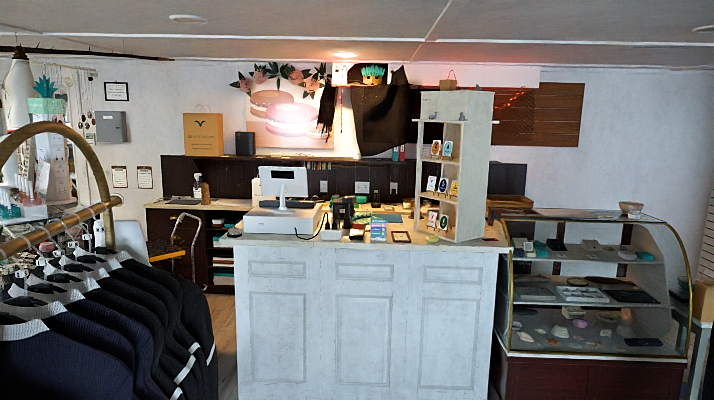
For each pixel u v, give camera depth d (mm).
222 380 2986
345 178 4428
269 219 2586
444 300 2582
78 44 3171
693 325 2434
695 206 4367
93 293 991
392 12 2009
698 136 4243
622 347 2489
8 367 809
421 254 2528
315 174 4431
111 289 1050
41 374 807
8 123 7263
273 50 3383
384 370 2674
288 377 2703
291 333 2646
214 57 3929
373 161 4130
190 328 1337
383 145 4001
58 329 866
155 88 4333
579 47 2922
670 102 4194
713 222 4301
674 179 4326
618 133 4263
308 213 2682
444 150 2572
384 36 2652
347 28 2420
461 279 2554
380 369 2670
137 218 4585
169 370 1077
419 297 2576
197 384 1171
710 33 2349
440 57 3599
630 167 4319
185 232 4200
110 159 4480
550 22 2154
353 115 3967
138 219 4587
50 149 2258
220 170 4457
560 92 4193
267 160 4422
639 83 4172
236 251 2562
